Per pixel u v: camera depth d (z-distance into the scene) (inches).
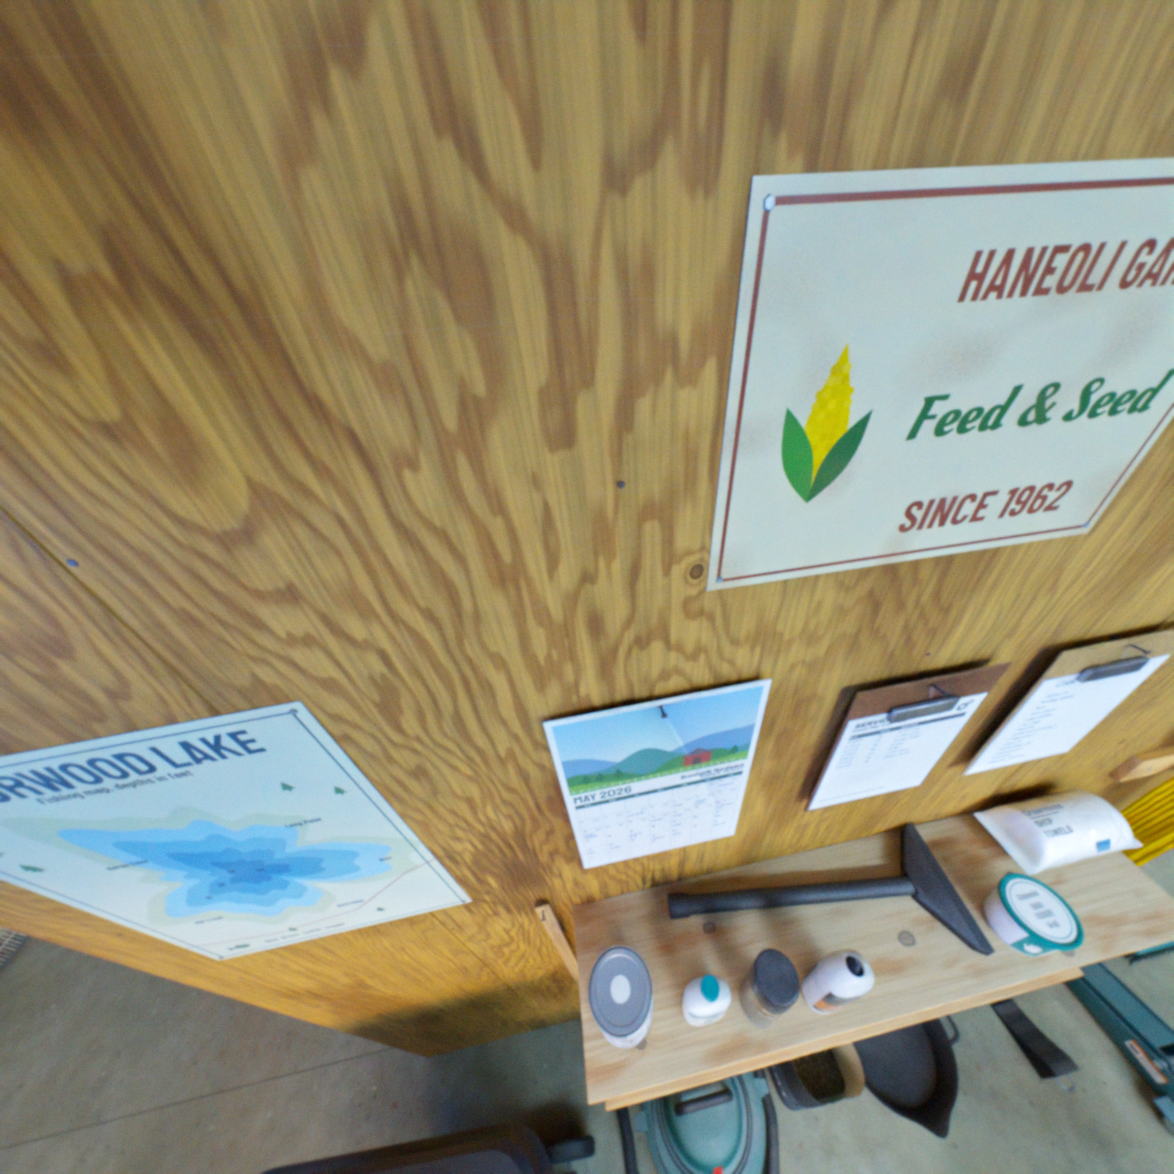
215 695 14.59
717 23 7.55
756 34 7.71
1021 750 27.72
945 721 23.38
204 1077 59.55
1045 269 10.94
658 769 21.61
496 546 13.04
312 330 9.13
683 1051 26.17
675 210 8.99
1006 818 32.73
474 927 32.13
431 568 13.10
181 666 13.64
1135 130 9.56
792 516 14.24
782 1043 26.10
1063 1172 47.71
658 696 18.98
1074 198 10.10
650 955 30.14
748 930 30.85
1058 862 30.44
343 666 14.81
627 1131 51.75
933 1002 27.02
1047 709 24.73
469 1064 58.46
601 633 16.03
